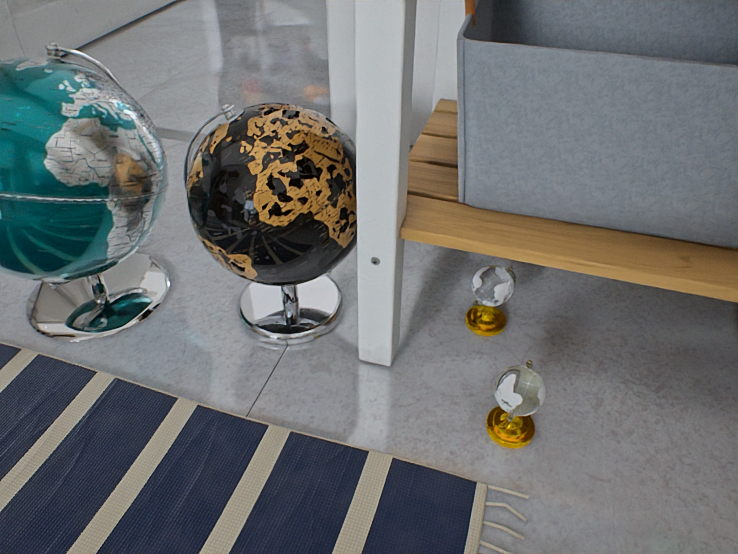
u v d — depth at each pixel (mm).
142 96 1287
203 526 530
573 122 496
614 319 745
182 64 1437
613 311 756
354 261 837
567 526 536
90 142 574
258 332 711
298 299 752
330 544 518
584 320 744
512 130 517
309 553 512
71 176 563
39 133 549
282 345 710
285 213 560
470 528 529
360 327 651
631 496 558
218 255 606
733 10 621
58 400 640
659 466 583
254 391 656
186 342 714
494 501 555
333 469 575
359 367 683
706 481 570
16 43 1335
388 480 566
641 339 718
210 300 773
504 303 768
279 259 585
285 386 662
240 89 1316
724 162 483
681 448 599
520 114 504
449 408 638
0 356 690
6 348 699
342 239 605
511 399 560
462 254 849
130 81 1353
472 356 697
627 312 755
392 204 535
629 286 794
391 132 490
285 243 573
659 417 629
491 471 579
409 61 470
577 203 551
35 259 592
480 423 623
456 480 566
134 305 753
